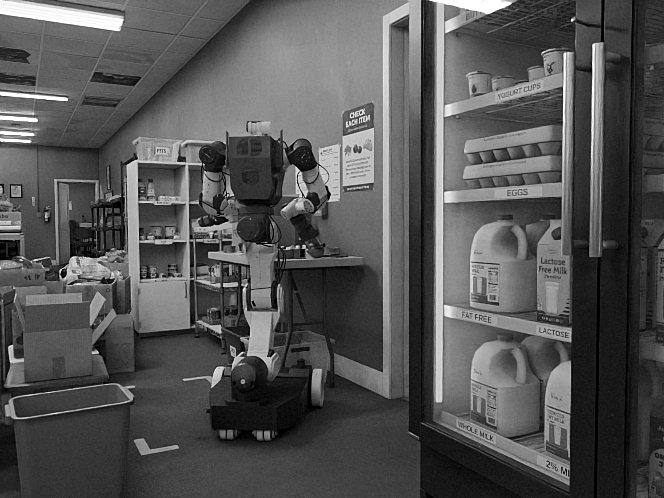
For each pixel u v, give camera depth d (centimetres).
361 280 345.6
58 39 599.5
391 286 317.8
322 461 236.5
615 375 107.2
